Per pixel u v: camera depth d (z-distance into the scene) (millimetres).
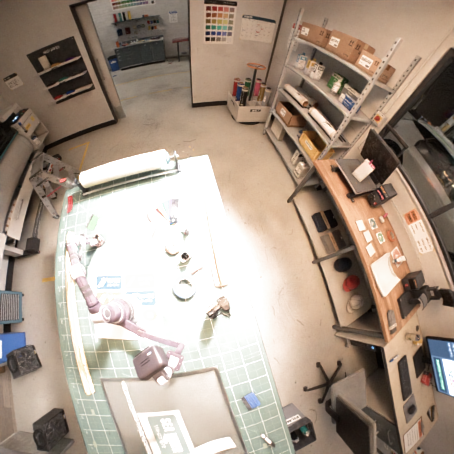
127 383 548
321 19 1027
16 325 1026
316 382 1230
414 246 988
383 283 959
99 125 2488
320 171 1379
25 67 963
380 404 754
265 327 1503
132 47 3446
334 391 867
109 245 842
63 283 704
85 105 2006
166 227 924
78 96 1801
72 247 504
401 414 514
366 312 1560
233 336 719
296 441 703
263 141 2617
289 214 2072
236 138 2582
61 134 2211
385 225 1211
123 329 668
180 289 795
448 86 3850
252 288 1667
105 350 601
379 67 634
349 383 881
